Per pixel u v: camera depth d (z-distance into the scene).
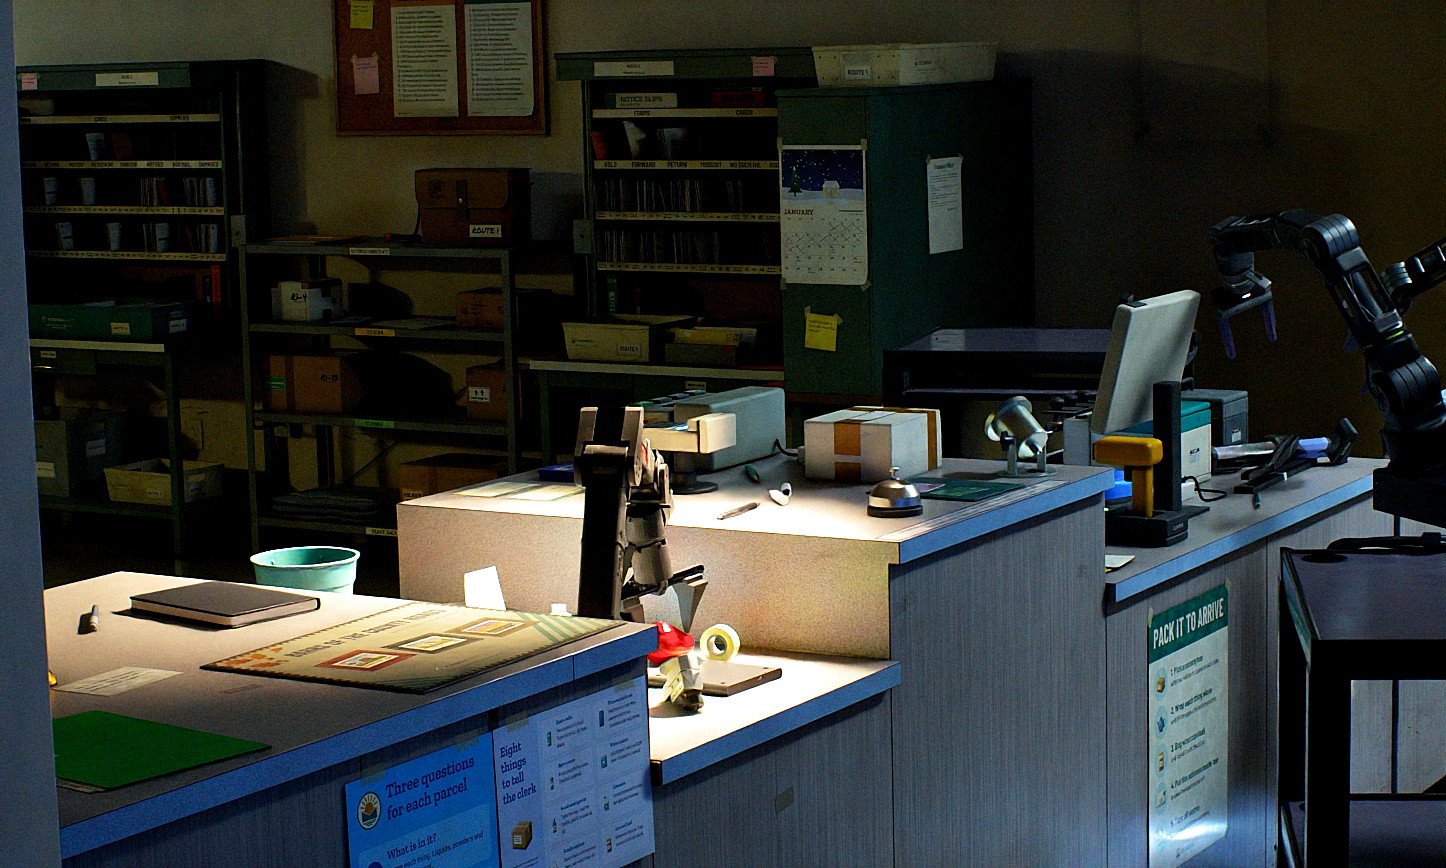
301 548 4.605
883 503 4.614
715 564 4.570
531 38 10.301
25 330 2.849
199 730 3.325
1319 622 3.962
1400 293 5.852
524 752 3.632
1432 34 8.675
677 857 3.949
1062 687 4.956
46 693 2.895
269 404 10.649
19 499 2.852
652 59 9.582
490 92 10.418
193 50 11.114
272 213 11.012
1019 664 4.810
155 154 11.051
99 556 10.743
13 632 2.853
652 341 9.550
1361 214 8.859
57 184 11.288
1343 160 8.867
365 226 10.795
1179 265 9.184
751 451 5.198
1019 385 7.270
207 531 11.225
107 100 11.338
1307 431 9.034
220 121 10.764
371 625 3.871
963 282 9.012
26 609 2.867
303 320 10.577
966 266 9.024
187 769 3.146
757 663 4.435
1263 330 9.068
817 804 4.265
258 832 3.215
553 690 3.684
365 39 10.674
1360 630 3.904
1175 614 5.348
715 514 4.686
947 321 8.934
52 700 3.490
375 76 10.669
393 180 10.704
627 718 3.824
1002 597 4.745
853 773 4.352
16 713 2.860
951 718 4.613
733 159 9.720
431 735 3.475
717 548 4.565
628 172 10.057
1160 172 9.178
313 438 11.044
